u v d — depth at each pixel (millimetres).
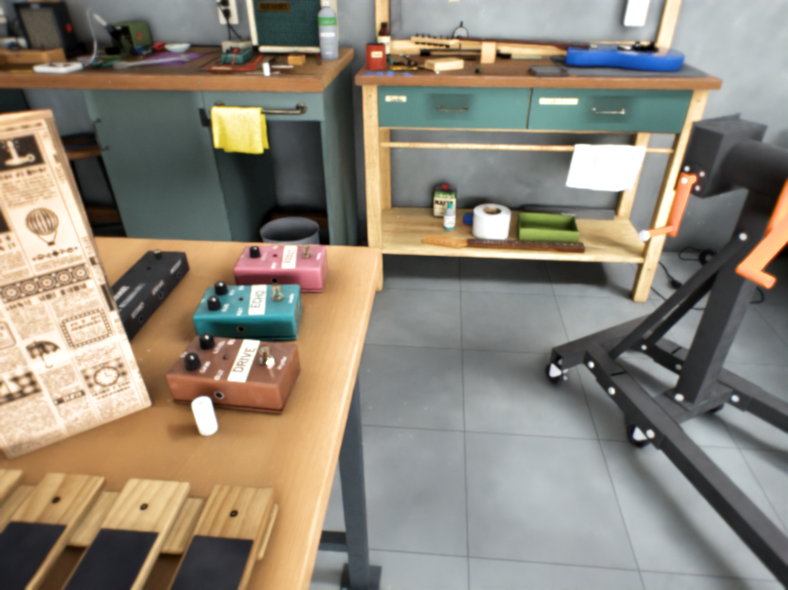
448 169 2438
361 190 2530
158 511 395
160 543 376
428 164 2433
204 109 1755
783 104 2168
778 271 2405
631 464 1498
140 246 800
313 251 704
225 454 465
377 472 1478
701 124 1246
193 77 1679
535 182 2436
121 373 488
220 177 1911
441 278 2365
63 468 453
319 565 1253
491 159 2395
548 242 2167
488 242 2171
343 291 691
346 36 2170
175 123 1796
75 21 2228
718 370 1453
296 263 677
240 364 510
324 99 1742
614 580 1220
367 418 1651
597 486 1436
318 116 1742
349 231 2342
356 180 2475
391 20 2080
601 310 2147
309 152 2450
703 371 1435
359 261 758
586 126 1836
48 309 431
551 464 1499
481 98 1816
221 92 1726
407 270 2427
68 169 443
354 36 2167
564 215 2311
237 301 603
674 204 1304
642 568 1244
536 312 2137
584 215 2406
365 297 678
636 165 1902
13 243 400
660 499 1401
